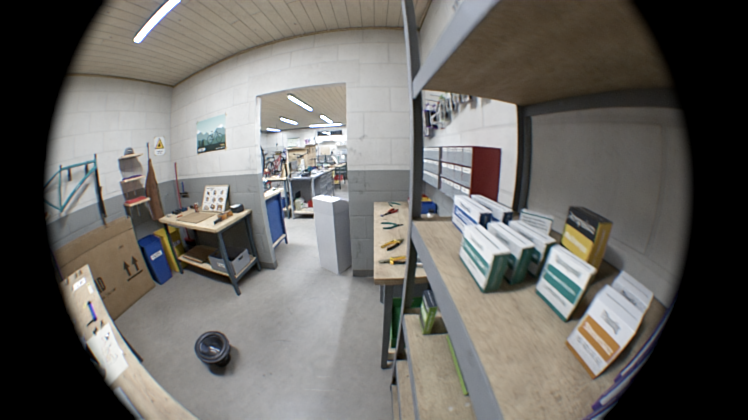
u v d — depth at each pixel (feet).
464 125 3.004
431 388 0.921
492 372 0.307
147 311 2.335
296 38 4.937
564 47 0.357
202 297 4.270
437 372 1.074
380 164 5.822
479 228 0.900
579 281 0.342
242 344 3.107
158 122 4.732
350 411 1.914
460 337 0.522
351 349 3.579
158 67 3.096
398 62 5.118
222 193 5.910
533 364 0.262
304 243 9.233
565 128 0.953
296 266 7.173
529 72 0.734
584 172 0.799
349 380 2.693
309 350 3.433
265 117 18.286
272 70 5.197
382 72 5.209
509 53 0.619
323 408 1.924
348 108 5.479
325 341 3.779
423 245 1.206
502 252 0.642
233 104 5.439
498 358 0.349
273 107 14.648
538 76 0.735
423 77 1.051
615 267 0.399
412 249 1.797
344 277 6.624
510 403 0.173
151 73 3.095
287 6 3.265
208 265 5.206
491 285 0.675
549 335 0.335
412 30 1.356
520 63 0.675
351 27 4.809
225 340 2.640
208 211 5.740
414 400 0.856
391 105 5.431
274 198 8.218
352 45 5.016
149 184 4.507
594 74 0.372
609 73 0.263
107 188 2.115
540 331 0.374
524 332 0.406
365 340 3.873
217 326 3.376
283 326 4.084
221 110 5.478
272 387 2.173
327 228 6.552
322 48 5.043
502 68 0.805
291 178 11.988
